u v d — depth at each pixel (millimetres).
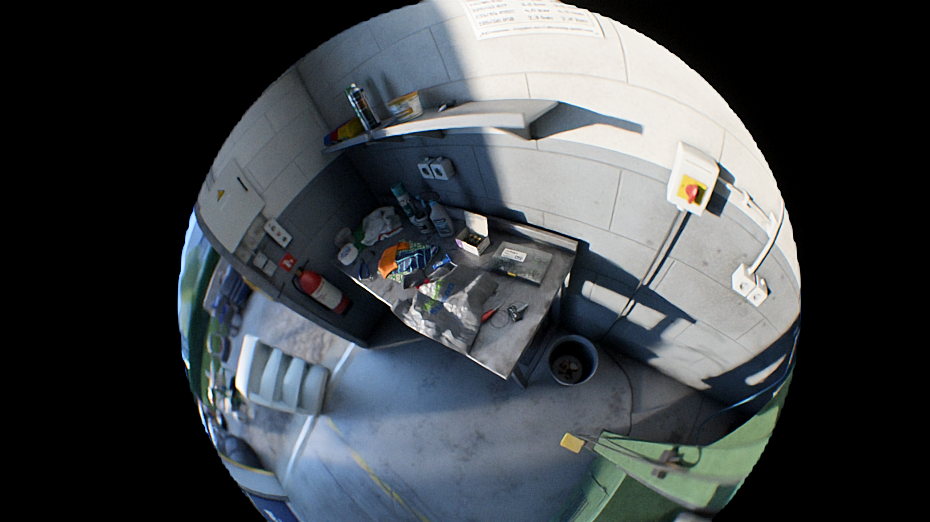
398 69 444
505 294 833
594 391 1351
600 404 1303
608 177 526
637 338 1133
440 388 1593
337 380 1811
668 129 296
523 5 119
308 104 646
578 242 828
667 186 425
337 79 496
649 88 234
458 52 349
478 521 1082
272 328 2469
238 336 2839
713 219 385
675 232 517
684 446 269
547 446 1261
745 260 366
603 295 1015
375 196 1444
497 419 1412
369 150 967
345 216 1324
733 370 707
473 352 759
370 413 1603
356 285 1642
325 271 1360
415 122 455
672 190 371
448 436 1419
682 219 466
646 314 919
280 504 936
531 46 276
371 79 501
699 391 1117
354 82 520
